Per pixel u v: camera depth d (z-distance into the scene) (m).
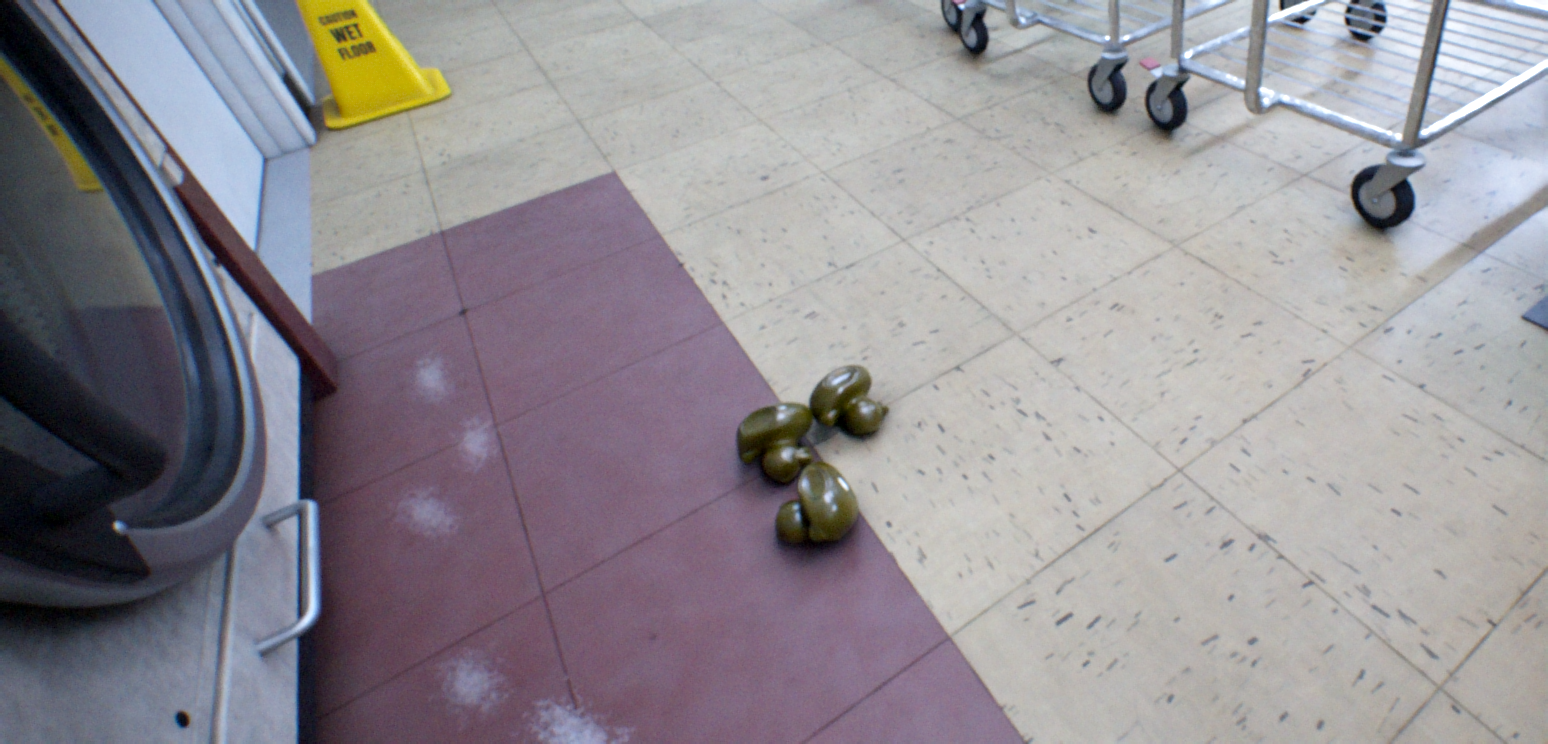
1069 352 1.070
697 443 0.993
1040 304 1.155
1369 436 0.919
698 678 0.755
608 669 0.769
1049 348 1.080
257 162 1.699
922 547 0.849
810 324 1.160
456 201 1.544
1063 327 1.111
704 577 0.841
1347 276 1.151
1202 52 1.469
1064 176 1.437
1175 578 0.798
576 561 0.869
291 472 0.884
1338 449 0.908
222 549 0.606
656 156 1.629
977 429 0.975
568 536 0.896
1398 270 1.153
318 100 2.030
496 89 1.993
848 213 1.395
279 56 1.920
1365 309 1.092
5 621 0.462
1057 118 1.622
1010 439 0.958
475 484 0.968
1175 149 1.483
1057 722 0.698
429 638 0.810
